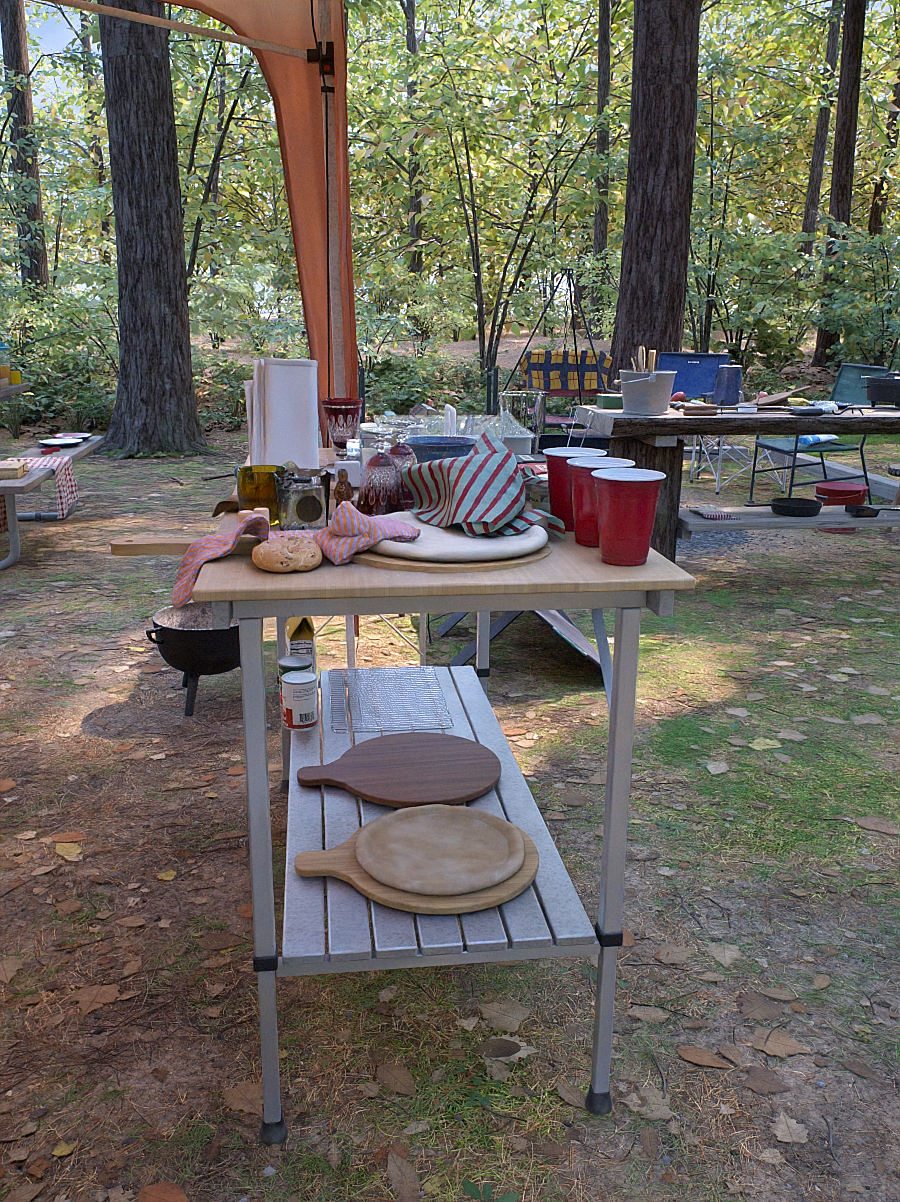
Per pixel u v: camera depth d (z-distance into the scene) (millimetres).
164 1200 1409
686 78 8447
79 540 5393
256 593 1222
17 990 1840
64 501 5027
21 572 4735
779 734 2995
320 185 2741
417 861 1628
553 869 1657
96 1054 1684
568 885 1612
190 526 5774
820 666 3572
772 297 14693
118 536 5500
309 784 1926
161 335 8293
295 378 1942
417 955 1463
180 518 5985
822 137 31196
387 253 32363
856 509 4567
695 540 5557
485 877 1560
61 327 10864
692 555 5201
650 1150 1502
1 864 2251
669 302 8946
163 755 2810
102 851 2312
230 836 2382
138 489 6937
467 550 1314
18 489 4415
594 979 1884
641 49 8487
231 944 1976
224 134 9462
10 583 4544
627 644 1369
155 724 3017
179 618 3266
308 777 1931
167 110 7920
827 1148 1507
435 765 1988
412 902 1526
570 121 30515
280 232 10168
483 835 1713
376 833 1705
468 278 13931
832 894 2173
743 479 7625
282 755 2583
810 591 4554
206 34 2567
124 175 7941
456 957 1472
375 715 2240
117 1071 1646
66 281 10126
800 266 15110
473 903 1526
